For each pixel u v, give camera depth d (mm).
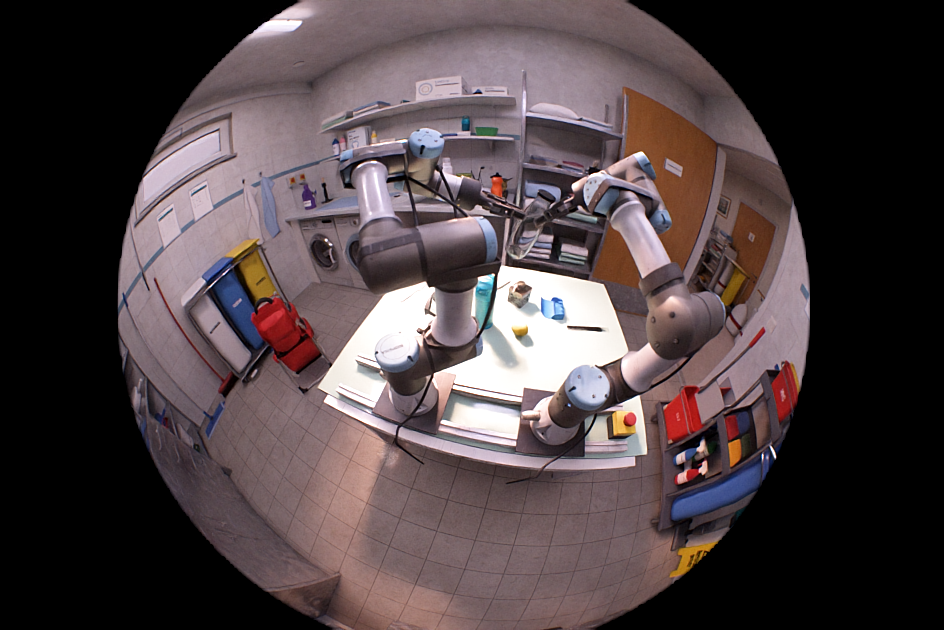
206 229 753
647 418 1002
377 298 2023
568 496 748
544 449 405
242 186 991
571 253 1527
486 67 937
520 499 779
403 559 489
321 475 793
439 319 368
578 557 421
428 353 402
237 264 1021
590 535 518
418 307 840
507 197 1528
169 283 436
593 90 827
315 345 1352
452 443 460
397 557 494
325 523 559
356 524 611
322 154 1708
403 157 289
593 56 569
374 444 1008
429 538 612
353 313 1857
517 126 1261
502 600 265
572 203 373
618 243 1452
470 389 545
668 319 158
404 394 435
